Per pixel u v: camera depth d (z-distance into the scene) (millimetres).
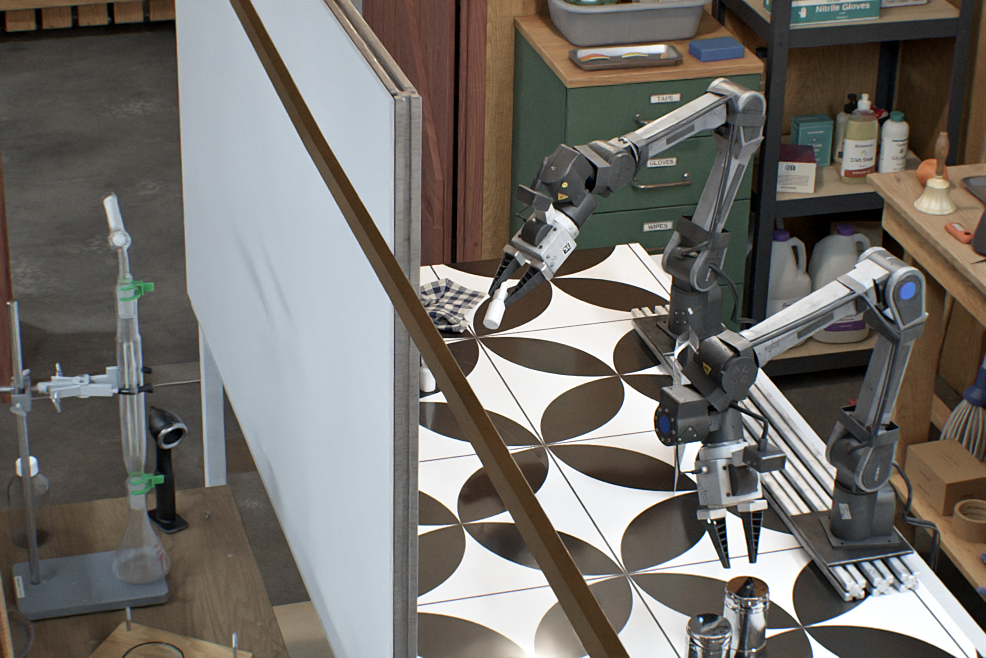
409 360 2563
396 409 2583
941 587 3245
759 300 5504
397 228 2481
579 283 4100
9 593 3234
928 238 4371
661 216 5289
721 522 3055
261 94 3121
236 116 3335
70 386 3094
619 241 5288
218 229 3614
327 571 3051
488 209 5649
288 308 3107
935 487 4707
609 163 3548
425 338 716
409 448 2613
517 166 5552
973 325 5548
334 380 2859
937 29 5306
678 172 5248
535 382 3763
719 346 3022
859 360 5671
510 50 5472
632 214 5265
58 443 5358
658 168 5229
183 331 5885
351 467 2819
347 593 2936
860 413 3207
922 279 3096
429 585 3218
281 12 2920
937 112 5614
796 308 3067
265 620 3190
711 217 3764
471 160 5575
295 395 3130
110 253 6294
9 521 3405
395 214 2473
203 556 3333
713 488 3043
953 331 5659
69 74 7519
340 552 2949
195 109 3705
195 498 3477
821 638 3121
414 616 2720
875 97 5802
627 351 3869
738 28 5612
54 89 7395
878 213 5936
